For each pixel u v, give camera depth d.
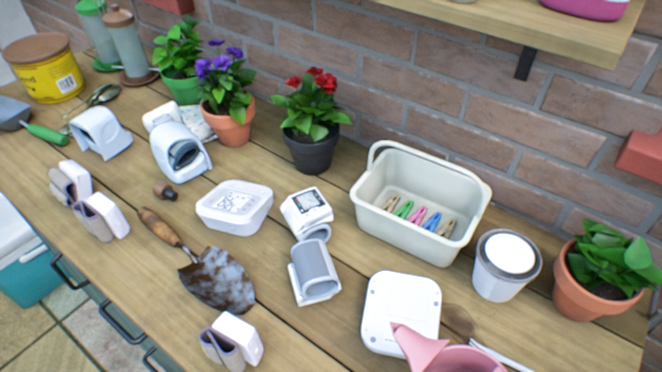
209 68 0.785
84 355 1.490
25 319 1.586
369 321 0.613
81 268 0.707
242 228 0.732
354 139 0.961
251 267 0.711
